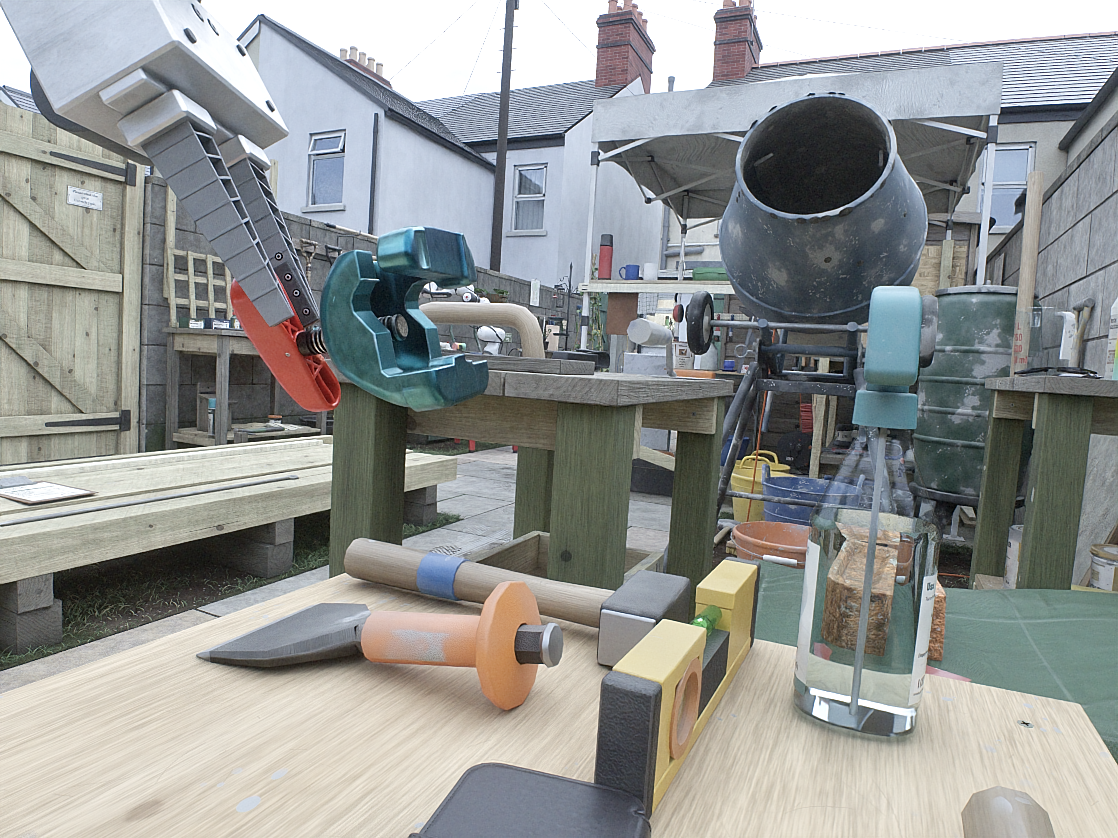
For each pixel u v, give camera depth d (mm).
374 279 291
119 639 1570
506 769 287
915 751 351
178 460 2436
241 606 1833
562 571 696
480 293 6874
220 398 3625
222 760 308
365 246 5294
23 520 1507
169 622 1691
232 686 377
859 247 1790
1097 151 2230
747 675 434
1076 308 2250
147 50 250
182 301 3845
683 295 10977
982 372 2517
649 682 283
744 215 1891
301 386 336
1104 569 1295
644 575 496
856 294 1905
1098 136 2206
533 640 368
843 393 2023
